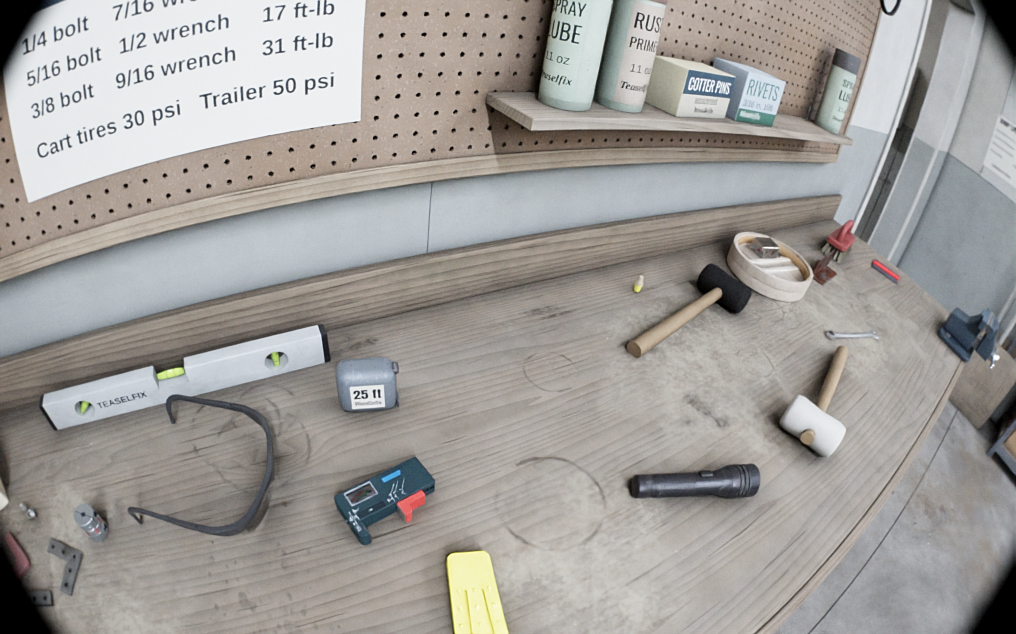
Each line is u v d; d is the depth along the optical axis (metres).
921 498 1.577
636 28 0.538
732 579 0.479
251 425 0.558
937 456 1.781
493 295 0.831
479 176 0.706
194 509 0.450
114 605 0.325
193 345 0.595
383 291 0.719
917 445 0.667
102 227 0.422
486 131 0.632
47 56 0.273
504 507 0.534
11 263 0.358
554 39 0.525
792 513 0.555
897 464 0.629
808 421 0.623
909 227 2.304
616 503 0.554
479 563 0.454
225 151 0.469
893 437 0.678
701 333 0.831
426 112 0.572
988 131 1.750
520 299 0.833
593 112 0.583
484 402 0.652
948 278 2.268
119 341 0.521
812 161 1.108
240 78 0.427
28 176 0.328
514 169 0.688
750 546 0.515
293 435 0.561
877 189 2.619
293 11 0.411
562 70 0.539
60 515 0.374
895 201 2.190
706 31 0.690
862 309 0.998
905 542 1.400
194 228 0.525
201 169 0.465
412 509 0.515
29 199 0.342
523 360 0.723
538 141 0.682
